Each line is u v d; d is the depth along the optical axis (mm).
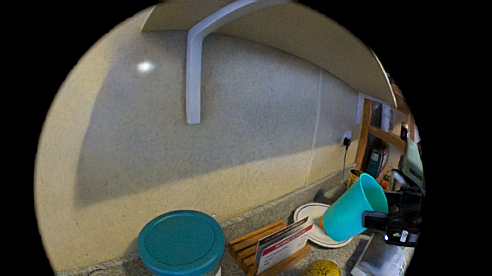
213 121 312
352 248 415
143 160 270
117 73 182
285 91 372
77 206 223
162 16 120
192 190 351
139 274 330
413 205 111
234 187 412
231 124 336
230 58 268
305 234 365
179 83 246
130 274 315
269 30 194
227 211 434
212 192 382
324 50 228
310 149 531
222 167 369
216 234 227
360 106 629
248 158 398
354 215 195
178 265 180
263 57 300
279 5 96
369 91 466
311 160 556
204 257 193
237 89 307
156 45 191
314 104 452
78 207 224
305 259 403
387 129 697
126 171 260
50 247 185
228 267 391
